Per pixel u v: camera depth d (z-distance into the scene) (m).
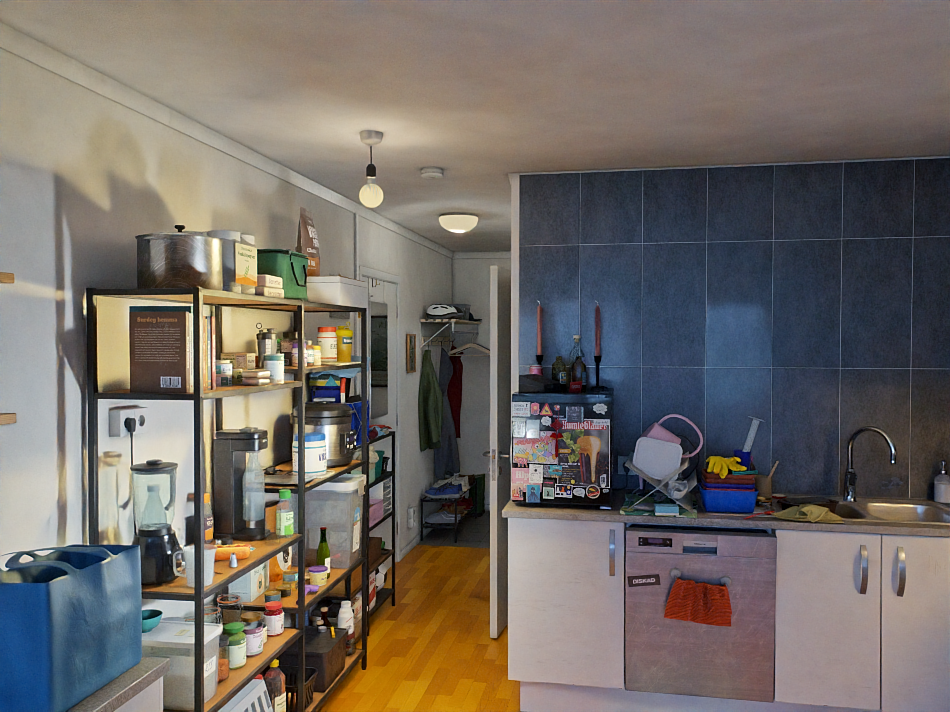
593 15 2.114
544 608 3.519
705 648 3.384
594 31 2.223
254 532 3.195
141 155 2.836
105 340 2.644
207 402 3.283
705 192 3.933
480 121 3.131
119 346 2.717
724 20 2.151
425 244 6.766
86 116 2.552
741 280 3.913
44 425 2.374
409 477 6.337
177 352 2.512
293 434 3.859
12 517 2.256
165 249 2.554
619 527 3.454
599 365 4.042
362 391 4.023
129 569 1.835
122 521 2.740
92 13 2.119
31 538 2.328
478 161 3.830
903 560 3.235
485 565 5.922
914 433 3.794
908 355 3.790
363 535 4.039
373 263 5.410
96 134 2.599
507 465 4.645
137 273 2.622
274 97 2.830
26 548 2.309
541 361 3.956
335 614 4.282
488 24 2.173
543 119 3.102
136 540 2.595
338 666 3.730
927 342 3.775
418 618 4.801
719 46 2.340
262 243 3.767
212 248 2.635
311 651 3.560
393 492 4.999
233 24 2.181
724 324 3.932
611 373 4.033
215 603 3.361
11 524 2.253
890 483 3.816
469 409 7.838
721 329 3.935
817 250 3.849
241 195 3.562
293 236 4.115
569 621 3.501
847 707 3.309
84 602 1.677
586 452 3.521
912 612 3.257
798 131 3.292
